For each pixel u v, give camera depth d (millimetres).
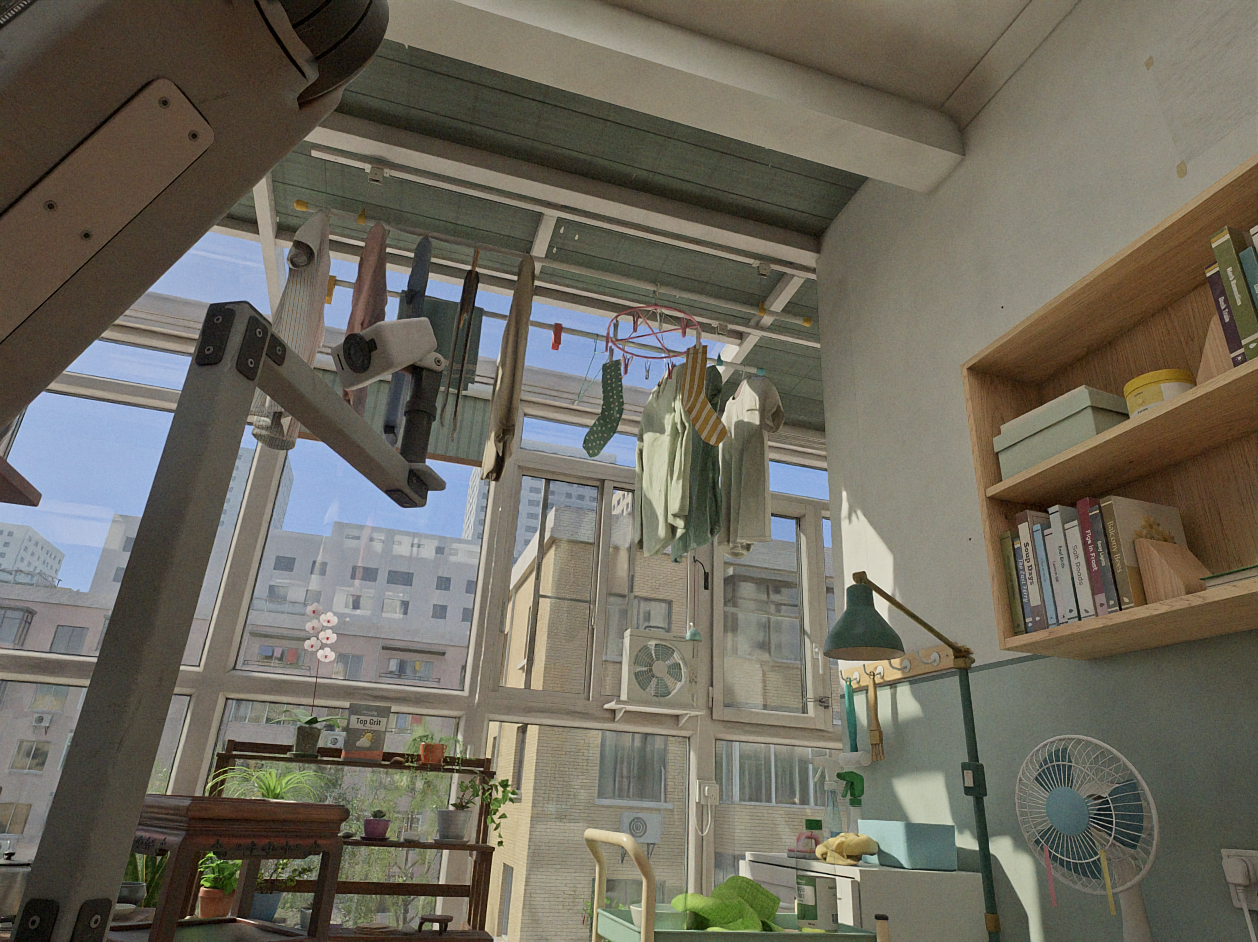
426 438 827
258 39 282
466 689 3392
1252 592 1096
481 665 3369
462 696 3365
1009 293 1973
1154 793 1400
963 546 1984
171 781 2964
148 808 1775
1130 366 1580
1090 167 1784
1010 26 2036
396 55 2407
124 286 297
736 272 3255
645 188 2866
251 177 314
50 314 282
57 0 249
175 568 466
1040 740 1658
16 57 241
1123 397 1584
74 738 429
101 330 300
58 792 418
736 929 1377
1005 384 1780
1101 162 1755
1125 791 1349
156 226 295
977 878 1708
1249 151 1426
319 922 1837
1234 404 1240
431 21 1941
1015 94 2076
